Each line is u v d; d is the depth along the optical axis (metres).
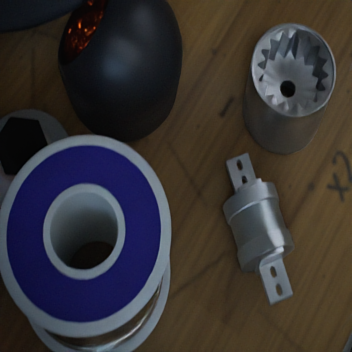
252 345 0.418
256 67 0.417
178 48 0.412
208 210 0.438
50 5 0.388
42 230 0.355
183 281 0.425
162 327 0.417
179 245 0.431
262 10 0.480
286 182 0.448
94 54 0.390
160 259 0.357
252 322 0.422
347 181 0.451
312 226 0.441
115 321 0.347
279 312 0.425
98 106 0.402
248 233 0.409
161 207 0.364
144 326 0.412
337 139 0.459
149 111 0.412
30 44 0.459
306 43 0.432
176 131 0.451
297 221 0.441
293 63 0.442
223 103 0.459
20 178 0.362
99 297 0.349
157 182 0.368
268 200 0.415
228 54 0.469
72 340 0.387
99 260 0.424
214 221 0.437
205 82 0.462
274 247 0.404
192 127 0.452
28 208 0.358
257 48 0.420
